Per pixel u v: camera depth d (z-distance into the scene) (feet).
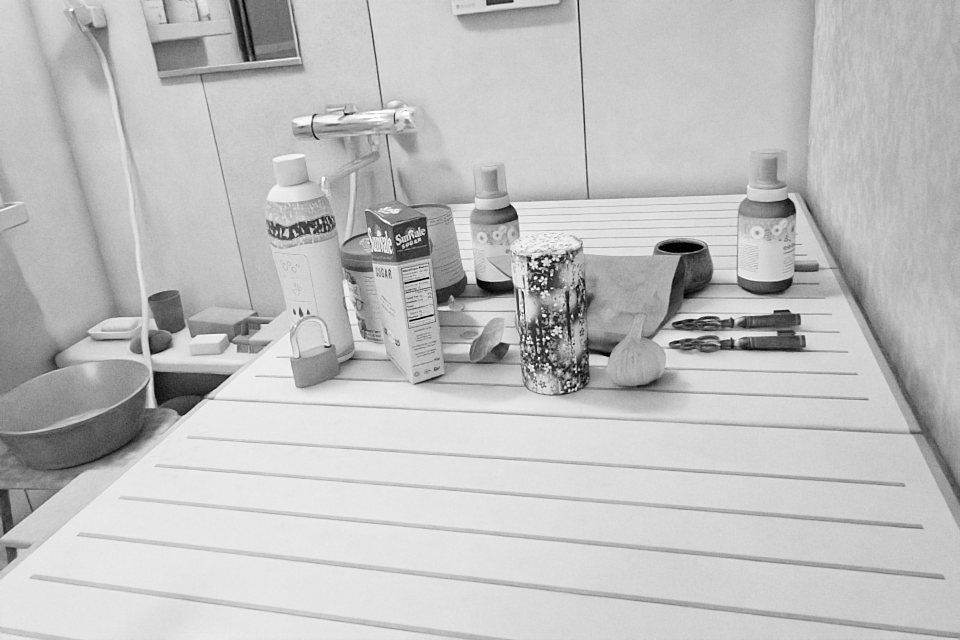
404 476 2.062
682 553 1.669
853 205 3.072
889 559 1.588
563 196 4.782
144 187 5.621
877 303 2.676
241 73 5.071
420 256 2.435
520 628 1.517
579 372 2.393
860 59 2.942
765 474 1.900
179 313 5.653
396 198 5.101
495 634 1.509
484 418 2.308
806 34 4.088
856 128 3.014
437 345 2.554
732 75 4.261
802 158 4.321
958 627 1.410
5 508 4.428
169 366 5.226
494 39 4.543
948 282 1.935
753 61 4.206
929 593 1.492
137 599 1.714
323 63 4.890
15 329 5.210
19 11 5.238
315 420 2.407
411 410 2.403
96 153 5.626
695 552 1.665
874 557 1.598
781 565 1.604
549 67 4.516
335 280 2.699
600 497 1.886
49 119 5.484
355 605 1.625
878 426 2.050
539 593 1.601
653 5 4.239
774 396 2.251
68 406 4.837
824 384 2.287
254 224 5.480
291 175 2.583
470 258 3.804
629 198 4.594
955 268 1.883
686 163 4.505
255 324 5.495
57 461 4.229
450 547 1.769
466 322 3.033
